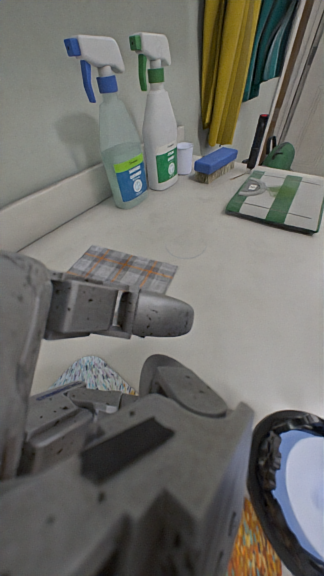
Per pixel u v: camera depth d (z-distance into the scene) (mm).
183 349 238
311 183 444
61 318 66
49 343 255
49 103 338
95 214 458
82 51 270
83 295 70
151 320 89
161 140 425
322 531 62
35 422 69
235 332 247
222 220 407
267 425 89
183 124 645
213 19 510
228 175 545
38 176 372
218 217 415
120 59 313
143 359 233
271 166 868
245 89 797
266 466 73
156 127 406
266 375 213
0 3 253
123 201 443
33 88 313
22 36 280
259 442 85
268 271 309
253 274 307
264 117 441
